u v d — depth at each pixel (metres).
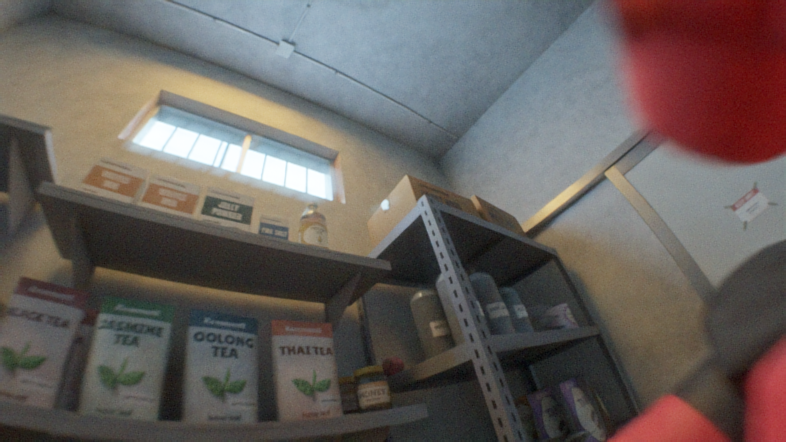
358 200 1.425
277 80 1.613
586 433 0.623
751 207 0.731
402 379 0.726
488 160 2.032
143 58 1.060
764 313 0.092
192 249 0.574
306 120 1.619
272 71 1.557
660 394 0.883
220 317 0.535
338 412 0.532
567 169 1.521
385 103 1.937
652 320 1.007
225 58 1.401
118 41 1.002
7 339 0.222
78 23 0.863
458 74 1.855
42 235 0.461
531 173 1.716
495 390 0.509
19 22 0.583
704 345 0.805
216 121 1.242
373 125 2.064
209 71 1.340
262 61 1.488
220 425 0.353
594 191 1.367
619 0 0.051
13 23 0.550
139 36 1.106
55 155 0.571
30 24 0.640
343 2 1.332
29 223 0.445
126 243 0.502
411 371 0.708
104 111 0.773
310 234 0.833
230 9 1.190
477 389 1.081
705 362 0.126
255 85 1.532
